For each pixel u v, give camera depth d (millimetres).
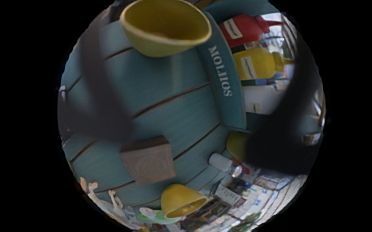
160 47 51
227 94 144
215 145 198
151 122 111
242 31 77
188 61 133
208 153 187
